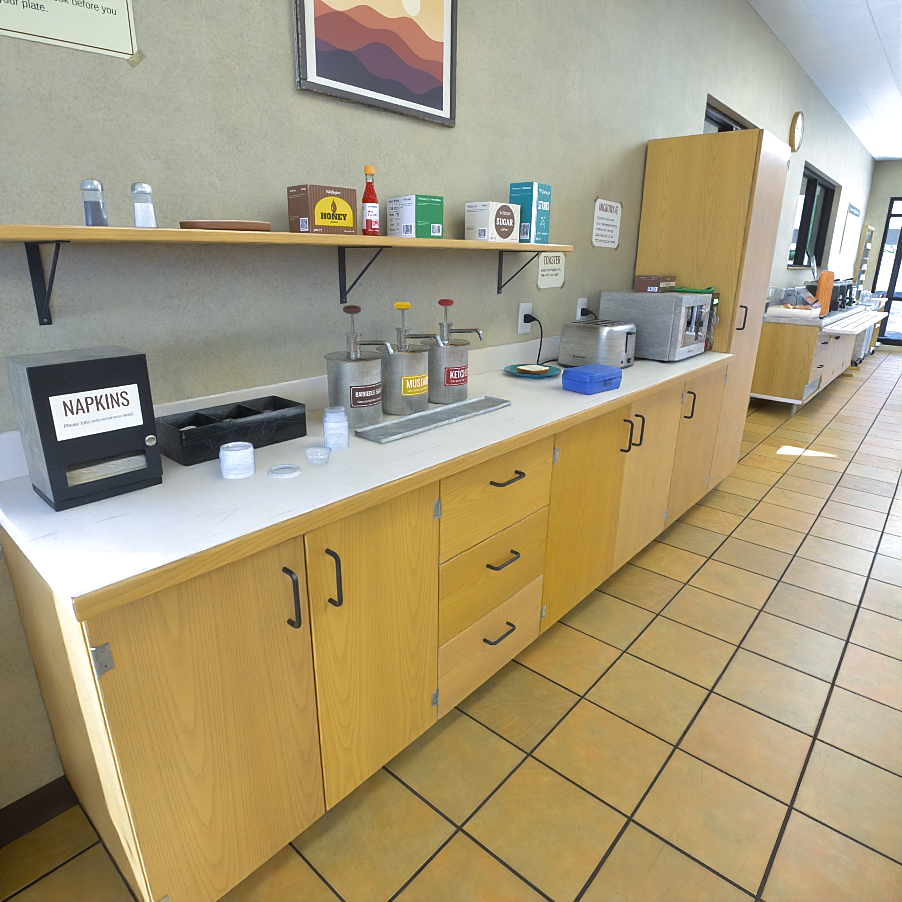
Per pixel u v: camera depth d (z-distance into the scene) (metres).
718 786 1.534
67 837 1.362
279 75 1.446
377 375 1.567
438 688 1.577
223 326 1.488
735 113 3.911
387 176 1.777
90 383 1.027
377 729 1.408
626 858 1.344
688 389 2.584
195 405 1.459
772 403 5.769
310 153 1.562
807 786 1.529
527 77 2.167
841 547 2.848
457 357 1.802
